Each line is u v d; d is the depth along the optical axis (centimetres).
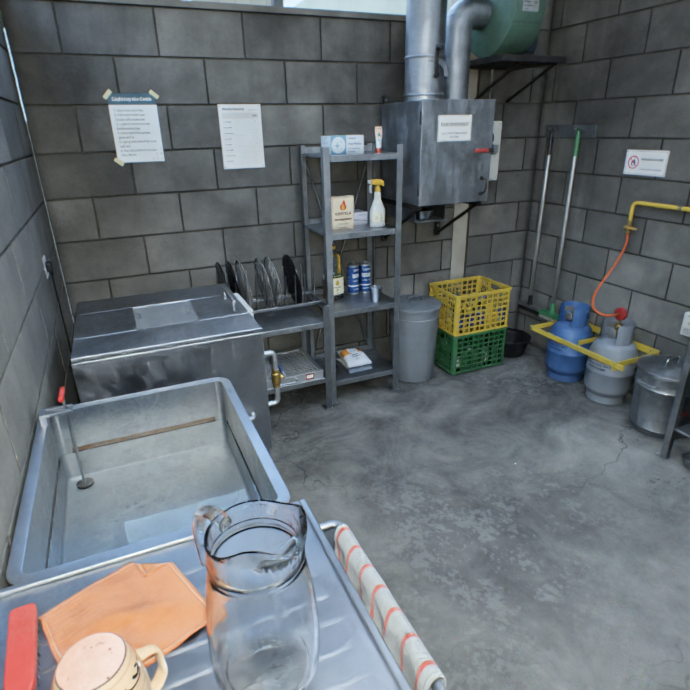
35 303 168.2
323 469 244.1
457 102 256.5
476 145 269.3
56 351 192.6
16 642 68.4
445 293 322.6
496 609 171.9
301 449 259.7
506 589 179.2
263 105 263.6
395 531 205.9
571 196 321.0
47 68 223.3
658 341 284.2
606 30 280.6
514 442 261.6
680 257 264.9
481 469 241.7
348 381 300.4
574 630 164.2
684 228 260.5
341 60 271.2
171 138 252.9
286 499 103.9
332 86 273.8
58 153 236.5
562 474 237.1
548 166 327.6
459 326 321.9
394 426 277.8
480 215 340.6
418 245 329.3
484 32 273.2
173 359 164.0
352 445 262.0
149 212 259.5
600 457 248.5
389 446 260.6
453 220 310.7
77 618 75.6
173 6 232.9
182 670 68.1
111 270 261.8
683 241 262.1
